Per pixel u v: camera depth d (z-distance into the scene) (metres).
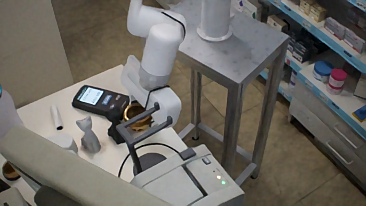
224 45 1.380
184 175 0.807
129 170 0.999
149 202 0.448
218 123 2.331
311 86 1.986
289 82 2.317
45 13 2.096
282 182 2.071
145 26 0.943
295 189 2.042
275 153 2.191
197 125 2.145
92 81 1.203
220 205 0.773
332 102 1.900
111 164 1.011
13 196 0.446
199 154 0.854
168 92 0.985
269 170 2.120
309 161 2.154
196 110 2.051
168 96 0.974
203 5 1.321
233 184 0.811
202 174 0.820
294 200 2.001
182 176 0.806
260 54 1.350
